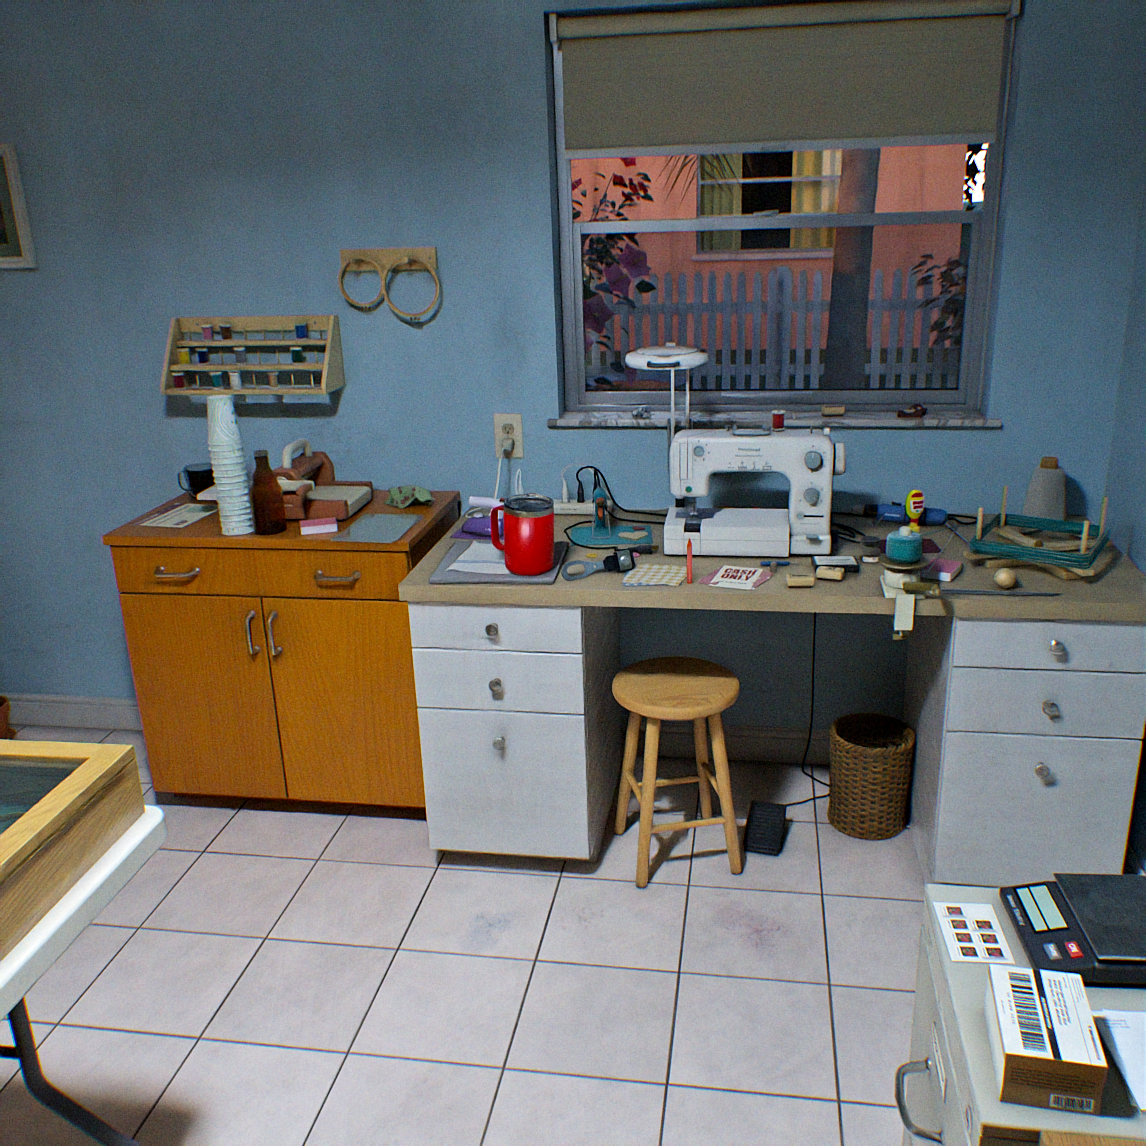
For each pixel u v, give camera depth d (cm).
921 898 252.3
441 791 259.0
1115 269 259.1
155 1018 222.9
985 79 255.0
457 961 236.6
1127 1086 106.5
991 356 272.2
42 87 285.8
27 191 295.8
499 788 256.2
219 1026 220.2
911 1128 122.5
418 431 300.4
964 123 258.8
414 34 266.9
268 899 260.0
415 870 269.3
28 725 352.3
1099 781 231.7
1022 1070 103.8
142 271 298.0
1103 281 260.4
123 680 343.2
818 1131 191.0
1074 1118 103.3
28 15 280.3
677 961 234.4
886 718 282.4
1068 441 273.8
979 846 241.2
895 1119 192.9
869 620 297.5
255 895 261.7
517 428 295.0
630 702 248.9
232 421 261.0
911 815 279.5
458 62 267.4
